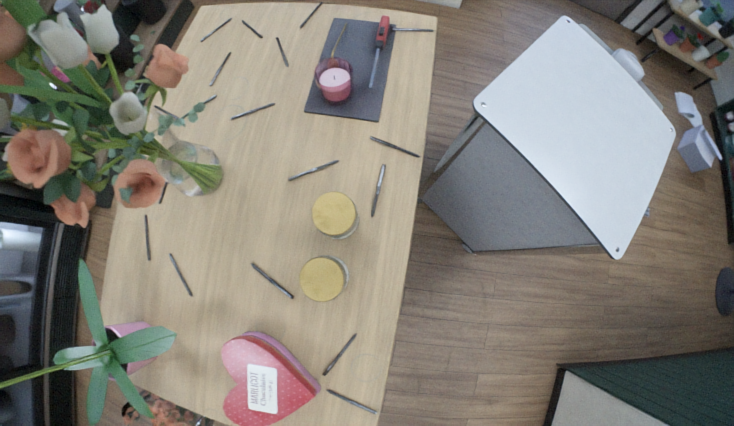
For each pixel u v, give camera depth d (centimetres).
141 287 51.4
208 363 48.8
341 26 63.6
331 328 51.0
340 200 46.1
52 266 99.0
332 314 51.5
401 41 63.6
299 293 52.2
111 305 50.2
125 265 52.3
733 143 128.0
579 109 48.2
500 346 119.9
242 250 53.6
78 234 123.1
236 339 43.9
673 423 48.0
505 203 67.1
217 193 55.8
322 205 45.9
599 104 48.7
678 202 135.0
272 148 57.8
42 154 15.4
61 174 21.5
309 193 56.0
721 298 119.2
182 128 58.9
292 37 63.8
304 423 46.8
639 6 141.7
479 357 119.0
